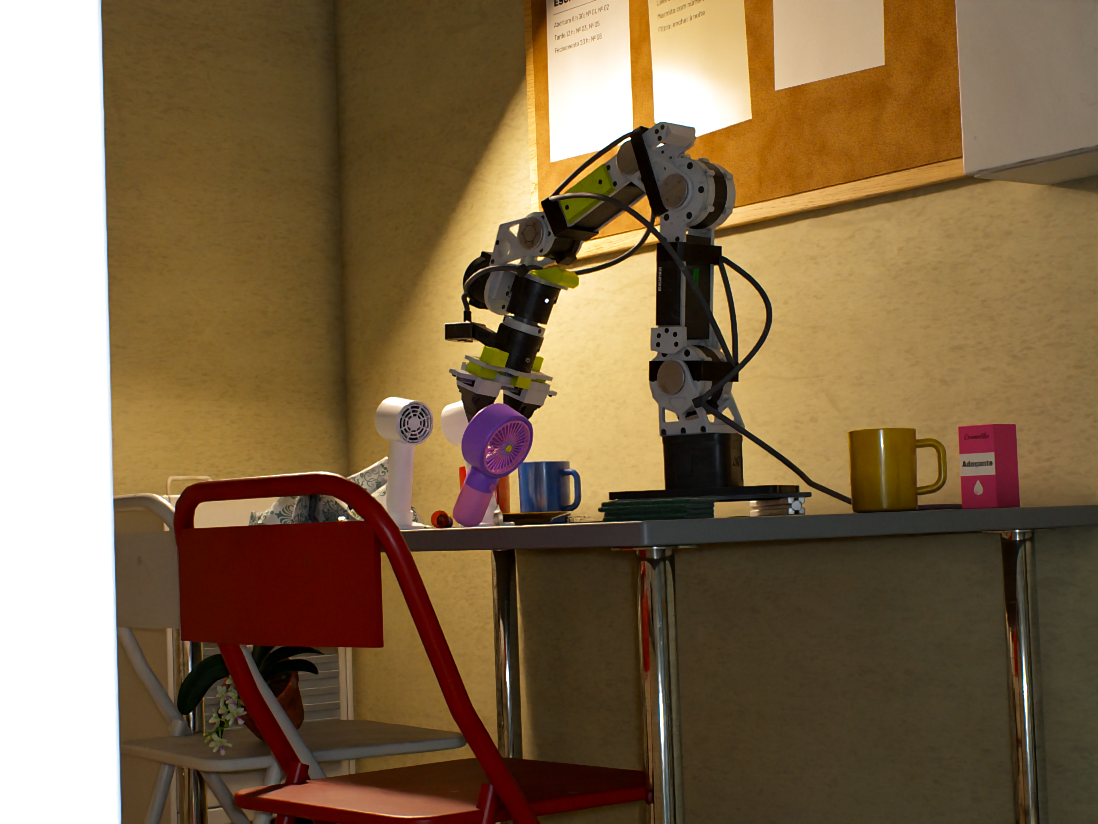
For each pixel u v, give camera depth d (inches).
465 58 135.37
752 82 111.31
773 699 110.81
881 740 104.22
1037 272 96.09
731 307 96.84
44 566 11.00
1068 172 92.08
